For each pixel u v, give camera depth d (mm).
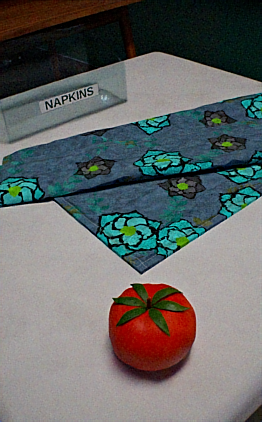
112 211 386
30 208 403
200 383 248
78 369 260
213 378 250
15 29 1111
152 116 558
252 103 540
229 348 266
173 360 237
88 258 342
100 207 392
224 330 278
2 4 1488
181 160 427
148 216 377
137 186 417
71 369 260
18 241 364
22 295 313
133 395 244
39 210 399
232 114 525
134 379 252
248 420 521
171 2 2059
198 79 666
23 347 275
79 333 282
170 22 2128
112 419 232
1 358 268
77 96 540
